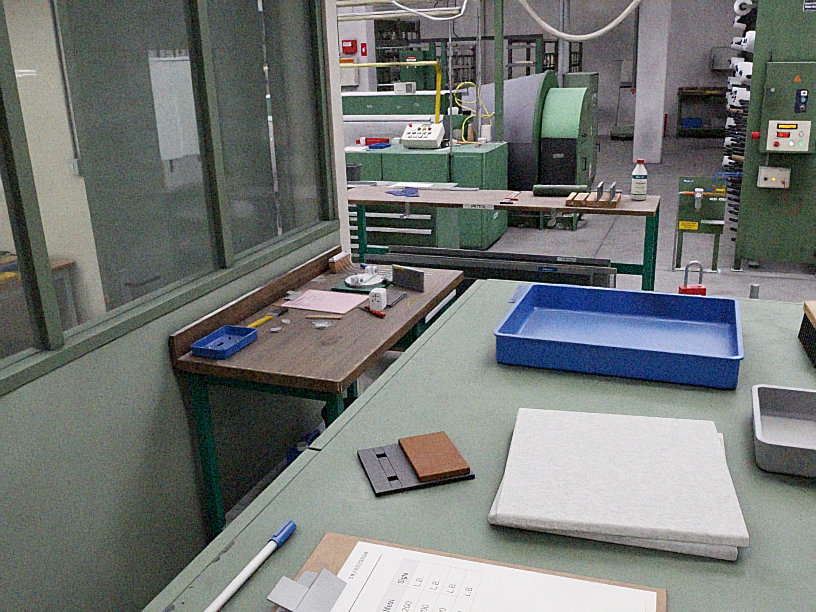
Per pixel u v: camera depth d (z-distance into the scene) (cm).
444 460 83.7
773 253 585.2
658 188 957.8
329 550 70.7
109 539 219.2
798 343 115.4
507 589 64.6
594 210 353.8
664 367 102.8
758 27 541.0
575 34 1522.1
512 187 733.8
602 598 63.0
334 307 280.5
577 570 67.1
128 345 220.5
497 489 80.2
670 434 85.1
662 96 1121.6
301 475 84.3
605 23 1494.8
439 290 297.0
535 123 714.7
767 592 63.1
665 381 103.5
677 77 1477.0
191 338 243.7
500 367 111.1
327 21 316.5
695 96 1475.6
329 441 92.3
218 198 259.6
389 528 74.2
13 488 185.3
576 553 69.4
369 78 1076.5
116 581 223.2
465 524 74.4
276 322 267.9
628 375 105.1
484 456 86.8
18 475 186.5
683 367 101.8
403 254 411.8
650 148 1151.0
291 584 63.4
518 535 72.3
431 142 667.1
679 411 95.5
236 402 276.7
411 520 75.4
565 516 71.0
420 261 404.4
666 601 62.4
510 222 775.2
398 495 79.8
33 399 189.2
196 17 241.0
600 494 74.2
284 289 296.6
